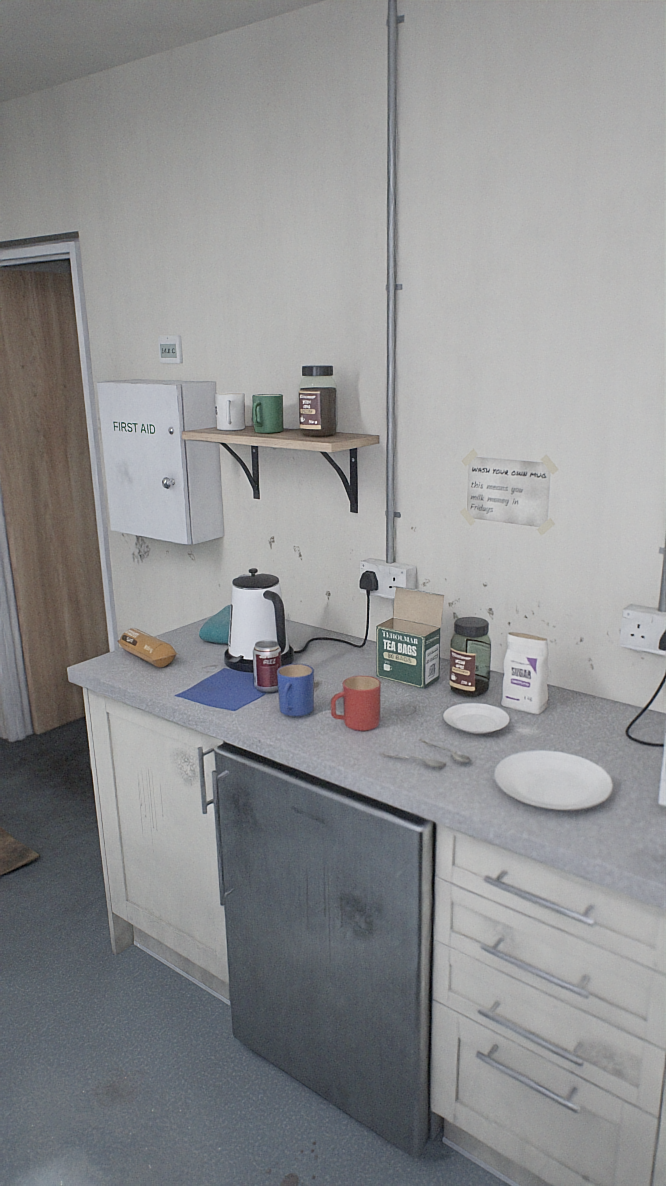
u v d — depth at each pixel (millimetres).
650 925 1355
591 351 1760
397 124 1903
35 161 2699
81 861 2890
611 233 1679
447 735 1760
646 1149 1457
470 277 1885
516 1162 1657
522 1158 1644
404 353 2036
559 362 1807
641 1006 1402
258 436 2142
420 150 1885
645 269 1656
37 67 2383
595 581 1877
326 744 1730
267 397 2167
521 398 1880
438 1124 1840
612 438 1777
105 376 2744
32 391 3487
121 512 2621
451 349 1957
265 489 2428
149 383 2417
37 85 2551
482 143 1795
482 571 2050
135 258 2526
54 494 3650
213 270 2347
